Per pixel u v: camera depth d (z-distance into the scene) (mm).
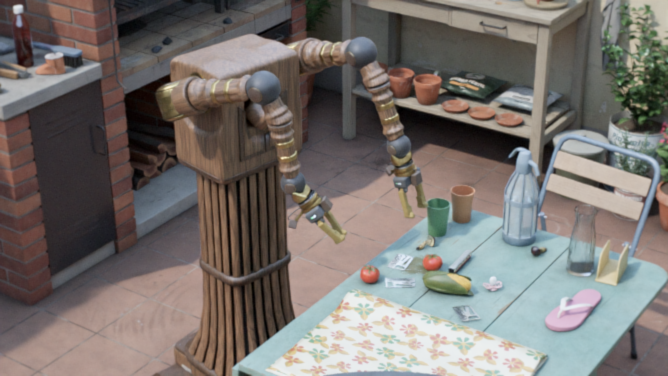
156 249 5105
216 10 5446
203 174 3581
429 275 3384
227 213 3665
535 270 3509
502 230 3726
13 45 4849
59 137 4599
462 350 3132
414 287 3428
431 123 6276
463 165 5821
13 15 4860
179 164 5691
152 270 4950
